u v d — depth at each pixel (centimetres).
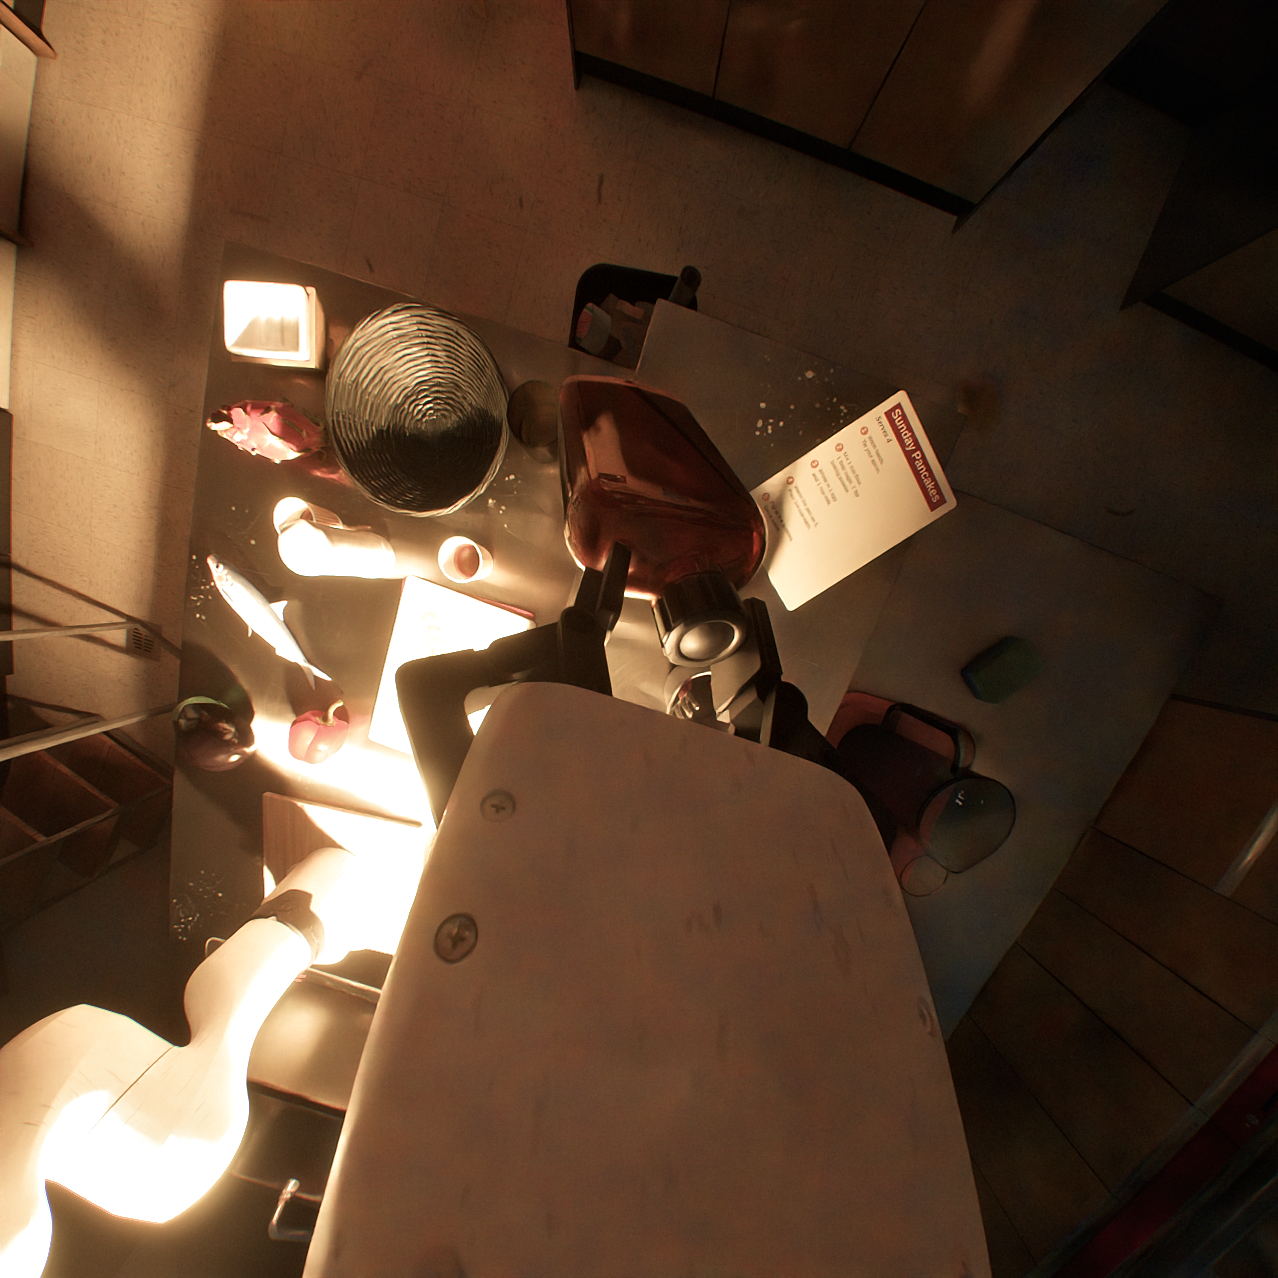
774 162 119.0
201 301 130.3
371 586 58.9
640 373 39.2
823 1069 5.1
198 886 71.3
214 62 115.2
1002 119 91.2
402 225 124.8
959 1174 5.1
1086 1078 125.5
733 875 6.5
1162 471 134.4
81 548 149.1
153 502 144.9
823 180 119.6
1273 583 141.3
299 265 50.2
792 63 94.7
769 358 38.6
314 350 49.1
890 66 89.2
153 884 182.1
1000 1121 143.3
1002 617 57.6
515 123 118.3
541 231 124.5
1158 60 102.3
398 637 59.4
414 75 115.8
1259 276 99.9
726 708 13.8
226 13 112.2
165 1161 33.2
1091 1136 119.2
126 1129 33.0
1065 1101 128.3
